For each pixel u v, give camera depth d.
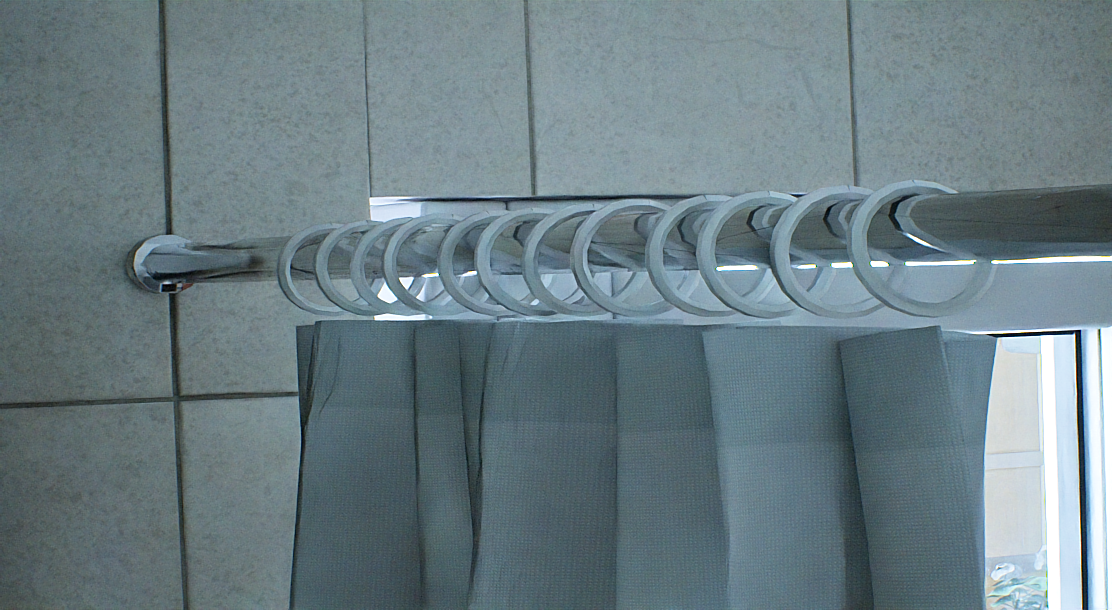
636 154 1.481
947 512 0.768
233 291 1.376
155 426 1.357
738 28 1.511
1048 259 0.716
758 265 0.844
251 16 1.380
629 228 0.904
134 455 1.352
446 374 1.029
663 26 1.489
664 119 1.489
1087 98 1.622
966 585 0.764
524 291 1.434
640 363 0.892
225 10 1.374
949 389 0.768
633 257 0.903
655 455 0.888
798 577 0.798
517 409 0.910
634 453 0.893
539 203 1.463
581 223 0.940
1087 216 0.688
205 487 1.369
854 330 0.810
